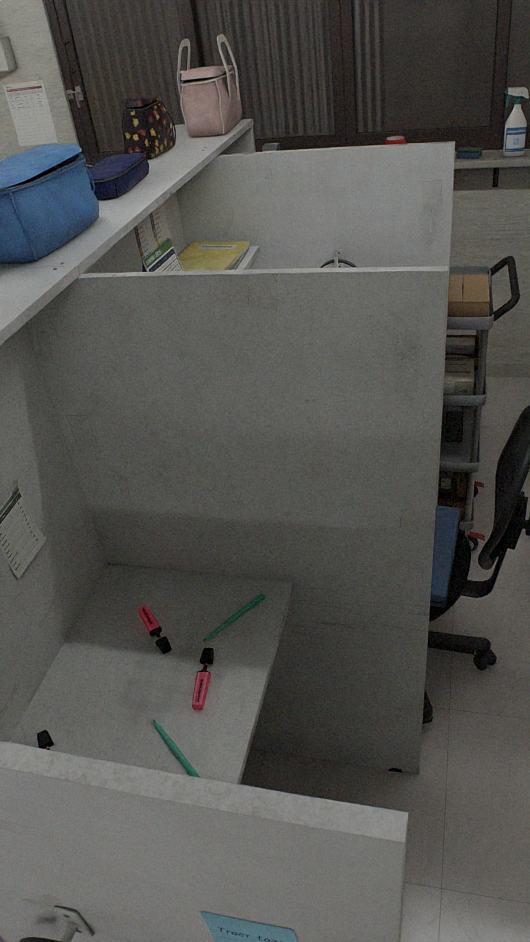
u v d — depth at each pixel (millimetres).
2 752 448
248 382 1212
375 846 386
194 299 1135
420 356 1105
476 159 2786
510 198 2969
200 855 454
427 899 1628
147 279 1132
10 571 1244
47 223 1171
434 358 1101
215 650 1379
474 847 1712
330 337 1121
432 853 1713
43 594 1355
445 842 1731
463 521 2446
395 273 1029
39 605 1343
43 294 1065
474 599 2361
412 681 1631
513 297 1916
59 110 3176
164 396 1274
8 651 1250
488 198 2991
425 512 1302
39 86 3125
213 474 1367
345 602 1511
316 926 490
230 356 1188
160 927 579
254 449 1303
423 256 1833
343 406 1198
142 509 1477
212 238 1939
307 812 395
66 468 1413
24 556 1278
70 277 1138
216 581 1533
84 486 1474
